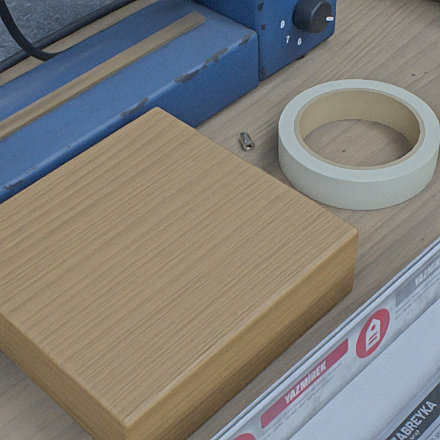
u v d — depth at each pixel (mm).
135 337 403
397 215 521
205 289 421
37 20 671
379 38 653
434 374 438
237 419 373
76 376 389
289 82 619
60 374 399
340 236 442
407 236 509
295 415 404
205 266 432
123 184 477
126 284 426
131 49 564
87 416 405
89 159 493
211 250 439
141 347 398
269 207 459
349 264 458
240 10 581
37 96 538
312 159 524
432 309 467
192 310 412
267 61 601
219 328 404
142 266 433
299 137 538
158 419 388
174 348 397
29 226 457
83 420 415
